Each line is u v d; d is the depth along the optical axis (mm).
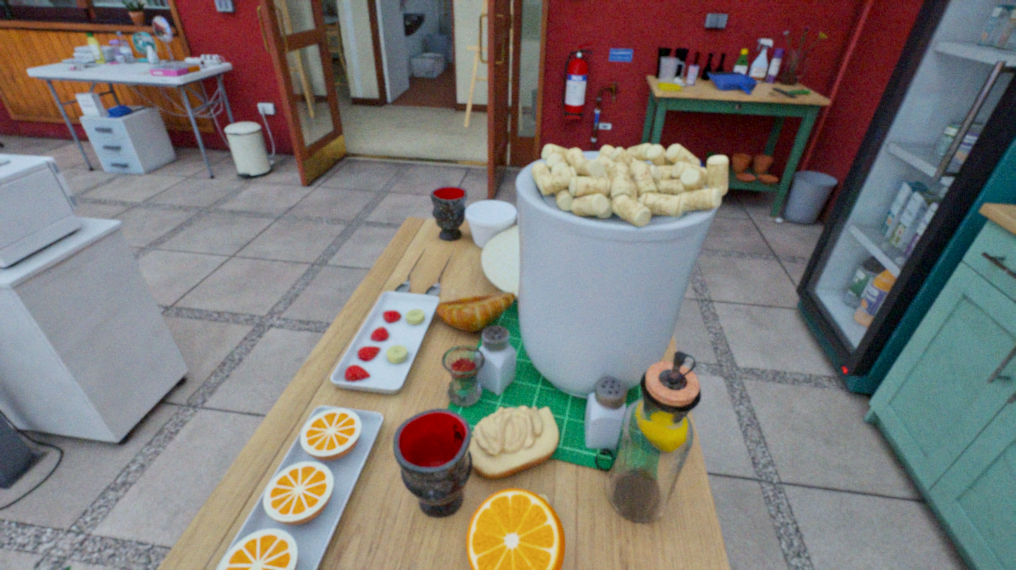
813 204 3166
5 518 1454
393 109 5627
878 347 1791
